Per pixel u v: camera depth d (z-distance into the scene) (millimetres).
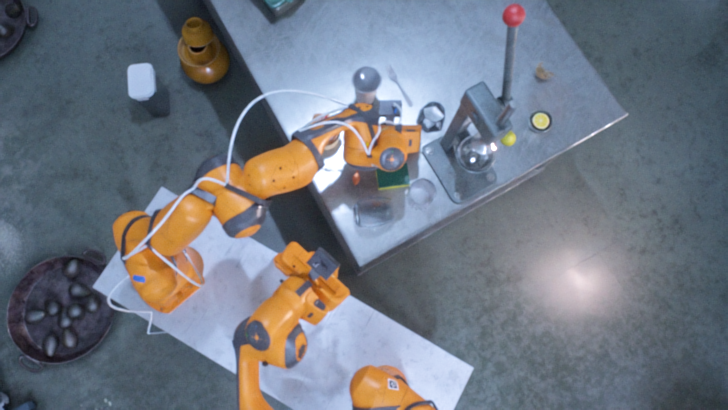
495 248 2580
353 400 1359
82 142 2664
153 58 2777
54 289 2494
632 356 2477
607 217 2627
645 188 2665
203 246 1797
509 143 1740
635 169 2687
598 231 2610
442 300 2518
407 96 1783
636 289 2548
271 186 1282
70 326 2457
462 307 2512
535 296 2531
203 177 1302
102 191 2608
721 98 2785
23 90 2721
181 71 2763
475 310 2510
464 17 1859
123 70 2758
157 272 1398
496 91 1798
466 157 1579
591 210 2633
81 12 2829
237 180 1303
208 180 1296
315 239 2574
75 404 2383
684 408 2429
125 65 2764
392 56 1820
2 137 2662
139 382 2409
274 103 1772
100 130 2680
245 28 1834
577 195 2650
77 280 2505
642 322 2513
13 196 2594
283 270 1327
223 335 1731
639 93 2783
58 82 2735
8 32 2747
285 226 2585
